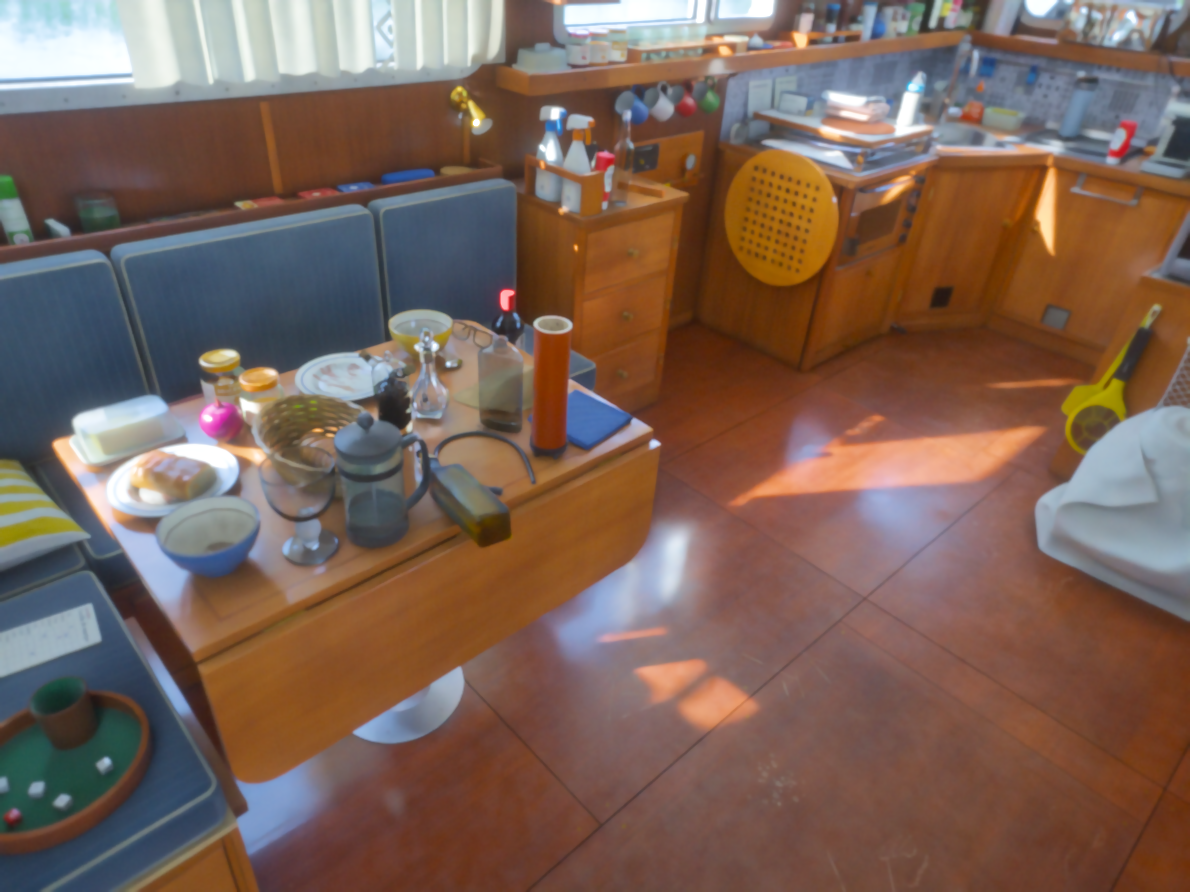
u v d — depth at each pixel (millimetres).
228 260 1894
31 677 1353
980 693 2010
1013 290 3707
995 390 3332
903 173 3107
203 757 1259
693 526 2474
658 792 1727
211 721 1804
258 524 1168
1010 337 3774
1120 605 2310
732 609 2191
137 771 1197
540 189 2473
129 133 1845
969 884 1613
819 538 2466
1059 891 1616
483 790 1705
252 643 1108
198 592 1150
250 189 2080
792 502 2608
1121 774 1848
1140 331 2469
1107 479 2305
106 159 1837
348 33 2059
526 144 2612
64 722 1206
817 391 3231
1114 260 3378
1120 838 1719
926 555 2433
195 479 1296
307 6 1971
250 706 1144
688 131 3113
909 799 1756
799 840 1661
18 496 1584
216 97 1928
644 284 2712
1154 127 3559
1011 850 1678
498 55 2365
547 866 1582
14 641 1406
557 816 1668
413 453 1464
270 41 1907
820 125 3098
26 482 1641
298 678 1184
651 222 2595
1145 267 3308
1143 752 1902
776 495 2634
